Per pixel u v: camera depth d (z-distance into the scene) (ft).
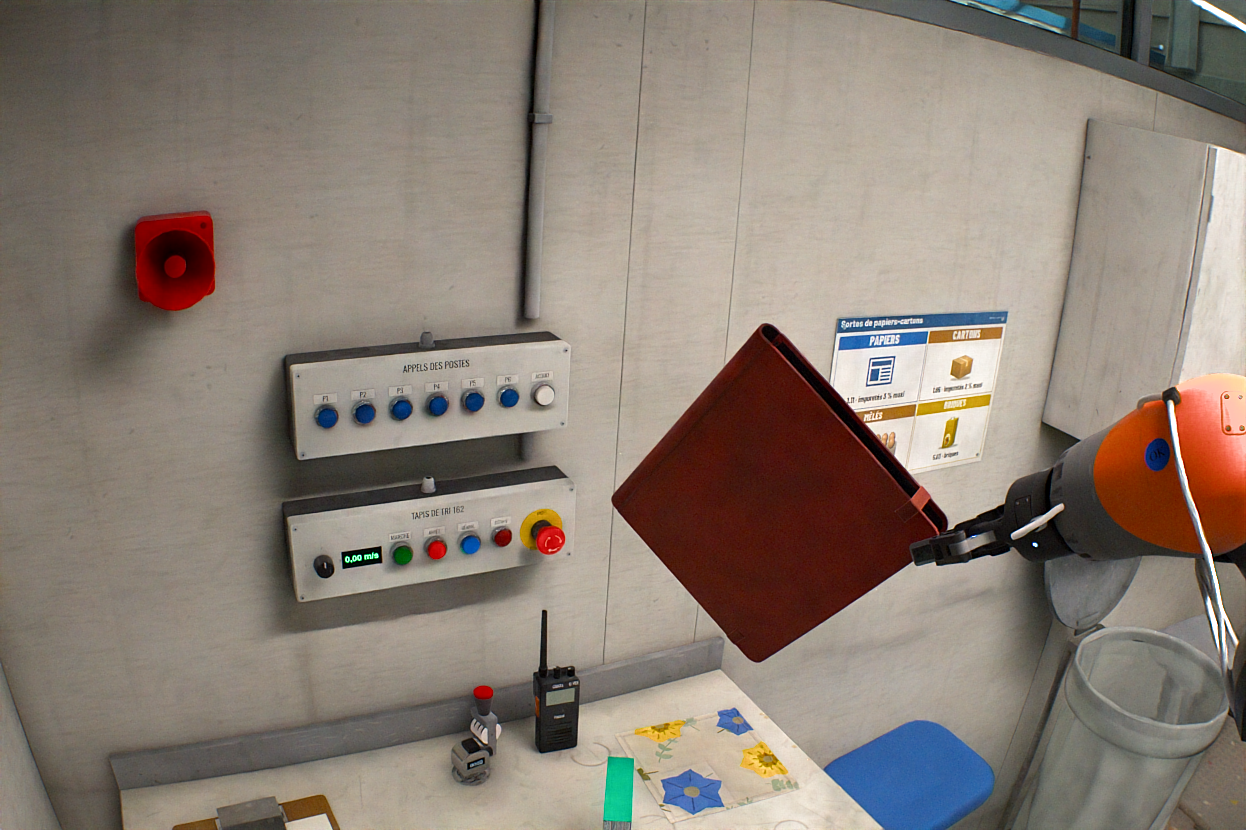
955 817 5.188
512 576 4.352
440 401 3.600
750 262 4.334
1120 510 2.014
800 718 5.743
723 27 3.830
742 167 4.134
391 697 4.283
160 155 2.996
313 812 3.811
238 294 3.327
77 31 2.669
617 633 4.771
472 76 3.437
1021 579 6.410
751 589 3.318
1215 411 1.776
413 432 3.639
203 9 2.867
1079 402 5.530
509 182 3.671
